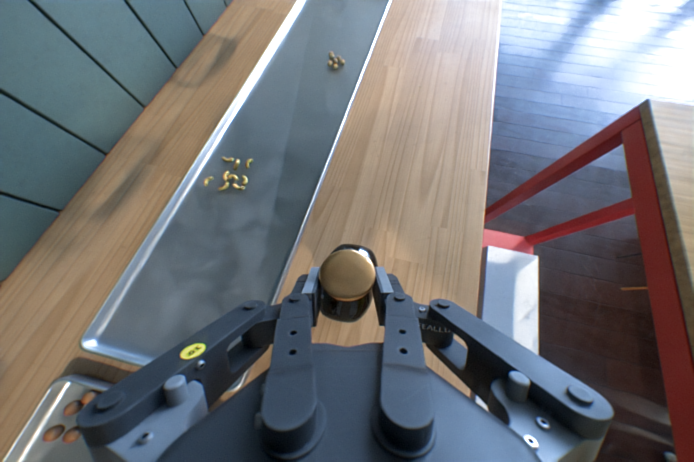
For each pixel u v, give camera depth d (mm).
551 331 1051
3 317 250
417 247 277
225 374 85
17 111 239
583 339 1038
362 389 64
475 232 283
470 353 85
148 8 326
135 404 59
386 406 52
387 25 435
